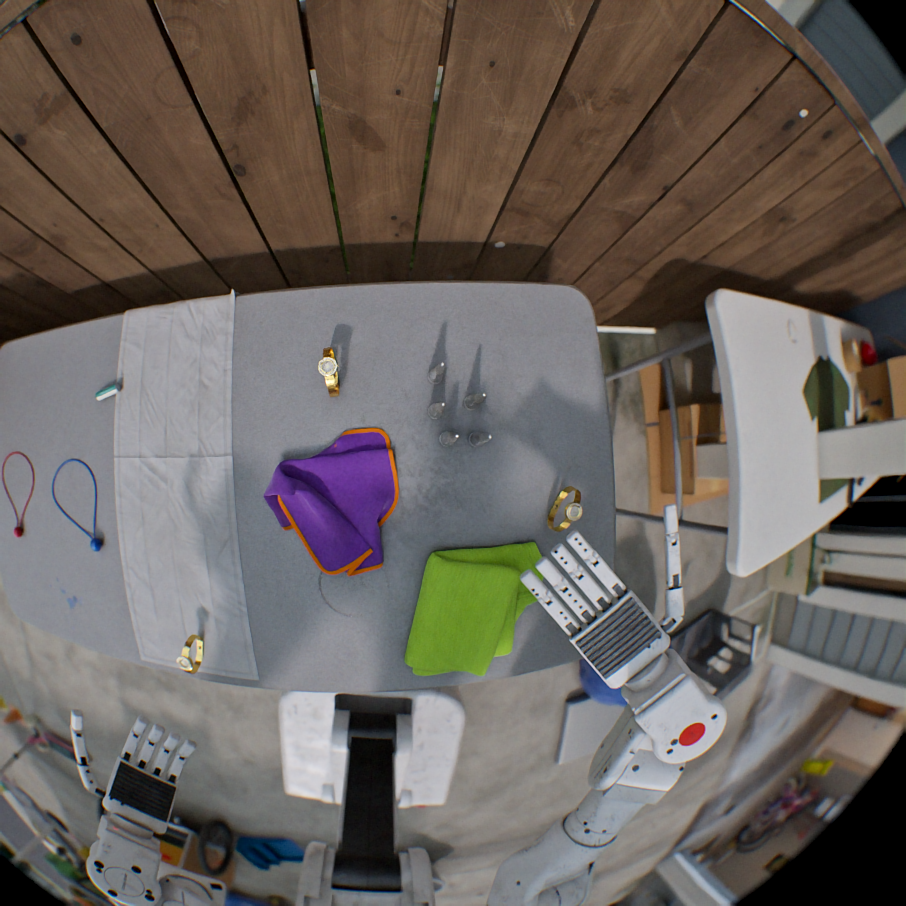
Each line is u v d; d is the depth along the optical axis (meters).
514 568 0.442
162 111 0.306
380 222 0.642
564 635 0.468
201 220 0.557
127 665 1.048
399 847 0.937
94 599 0.438
